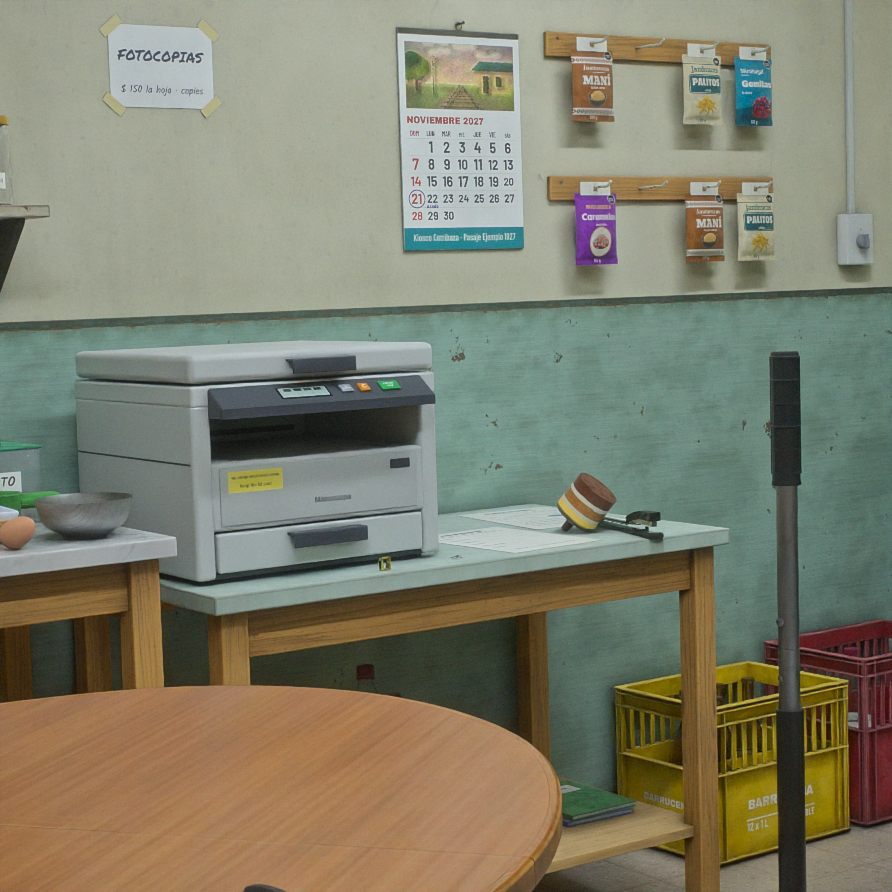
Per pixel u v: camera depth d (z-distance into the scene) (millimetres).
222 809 1866
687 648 3618
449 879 1627
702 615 3600
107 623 3464
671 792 4122
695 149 4317
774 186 4462
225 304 3658
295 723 2222
